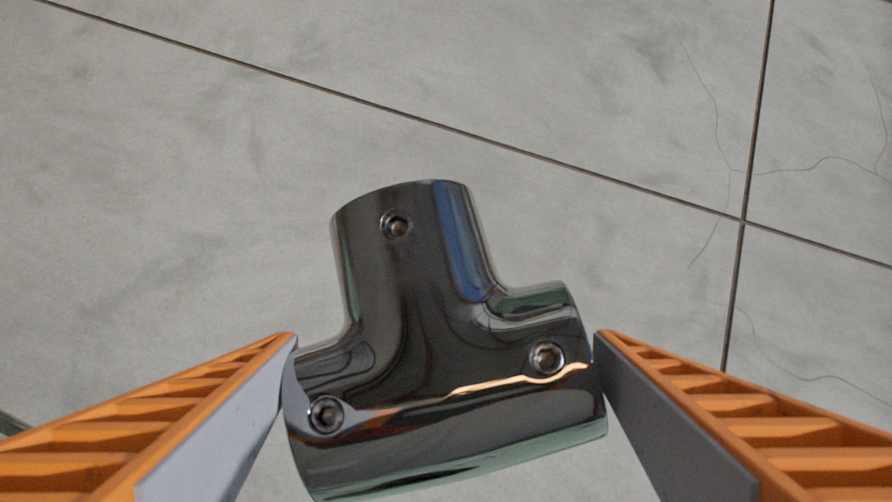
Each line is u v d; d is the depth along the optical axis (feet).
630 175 4.339
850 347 3.961
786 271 4.140
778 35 4.971
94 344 3.594
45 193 3.938
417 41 4.656
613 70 4.696
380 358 0.475
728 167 4.431
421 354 0.469
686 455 0.337
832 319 4.028
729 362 3.857
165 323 3.674
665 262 4.094
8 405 3.427
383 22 4.702
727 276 4.090
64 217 3.885
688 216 4.246
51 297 3.681
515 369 0.460
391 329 0.479
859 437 0.313
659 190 4.310
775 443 0.322
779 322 3.990
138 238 3.869
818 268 4.168
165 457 0.295
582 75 4.654
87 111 4.195
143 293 3.734
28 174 3.980
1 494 0.252
